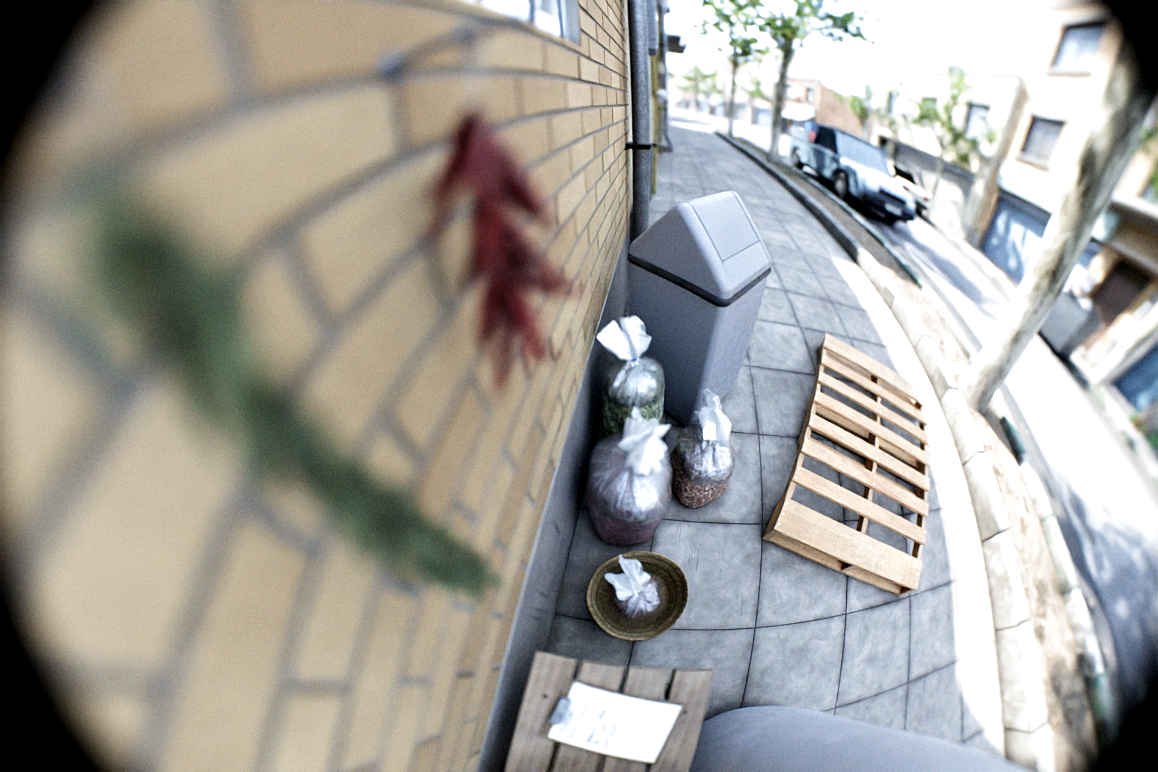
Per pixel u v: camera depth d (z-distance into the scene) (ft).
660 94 7.948
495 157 0.572
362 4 0.191
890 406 4.349
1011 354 2.502
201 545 0.170
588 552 3.397
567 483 2.918
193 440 0.193
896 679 1.428
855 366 4.959
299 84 0.205
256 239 0.273
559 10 1.024
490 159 0.537
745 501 3.660
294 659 0.270
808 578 2.840
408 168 0.599
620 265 4.856
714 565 3.176
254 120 0.167
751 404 4.633
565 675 1.473
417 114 0.537
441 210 0.588
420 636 0.755
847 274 7.456
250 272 0.285
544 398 2.027
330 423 0.523
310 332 0.448
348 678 0.391
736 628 2.617
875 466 3.350
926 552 2.486
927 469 3.091
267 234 0.293
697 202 2.728
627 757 0.986
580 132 1.895
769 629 2.522
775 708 1.427
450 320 0.956
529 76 1.008
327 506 0.311
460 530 1.100
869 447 3.513
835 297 6.581
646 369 3.205
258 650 0.197
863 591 2.491
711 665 2.351
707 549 3.317
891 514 2.786
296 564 0.373
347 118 0.350
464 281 0.815
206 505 0.199
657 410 3.348
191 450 0.188
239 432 0.180
